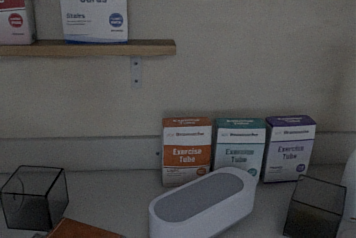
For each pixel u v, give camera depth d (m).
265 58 0.653
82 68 0.632
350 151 0.743
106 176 0.694
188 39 0.625
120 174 0.702
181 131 0.614
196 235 0.504
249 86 0.676
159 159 0.710
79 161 0.697
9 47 0.555
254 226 0.574
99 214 0.592
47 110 0.663
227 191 0.547
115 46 0.570
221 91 0.676
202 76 0.659
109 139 0.682
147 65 0.640
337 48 0.656
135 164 0.711
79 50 0.567
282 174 0.676
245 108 0.697
